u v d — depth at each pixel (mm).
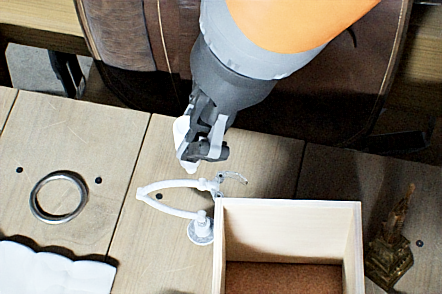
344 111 1088
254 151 945
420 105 1157
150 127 963
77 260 889
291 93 1082
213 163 939
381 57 1002
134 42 1055
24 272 872
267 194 919
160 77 1119
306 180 926
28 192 928
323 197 916
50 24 1192
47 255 879
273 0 610
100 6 1017
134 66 1088
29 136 962
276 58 678
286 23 628
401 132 1681
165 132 960
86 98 1746
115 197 922
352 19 627
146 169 938
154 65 1098
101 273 868
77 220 910
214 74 738
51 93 1962
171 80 1119
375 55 1001
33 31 1214
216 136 778
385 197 914
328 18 618
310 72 1045
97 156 947
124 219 910
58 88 1968
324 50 1011
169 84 1127
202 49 740
